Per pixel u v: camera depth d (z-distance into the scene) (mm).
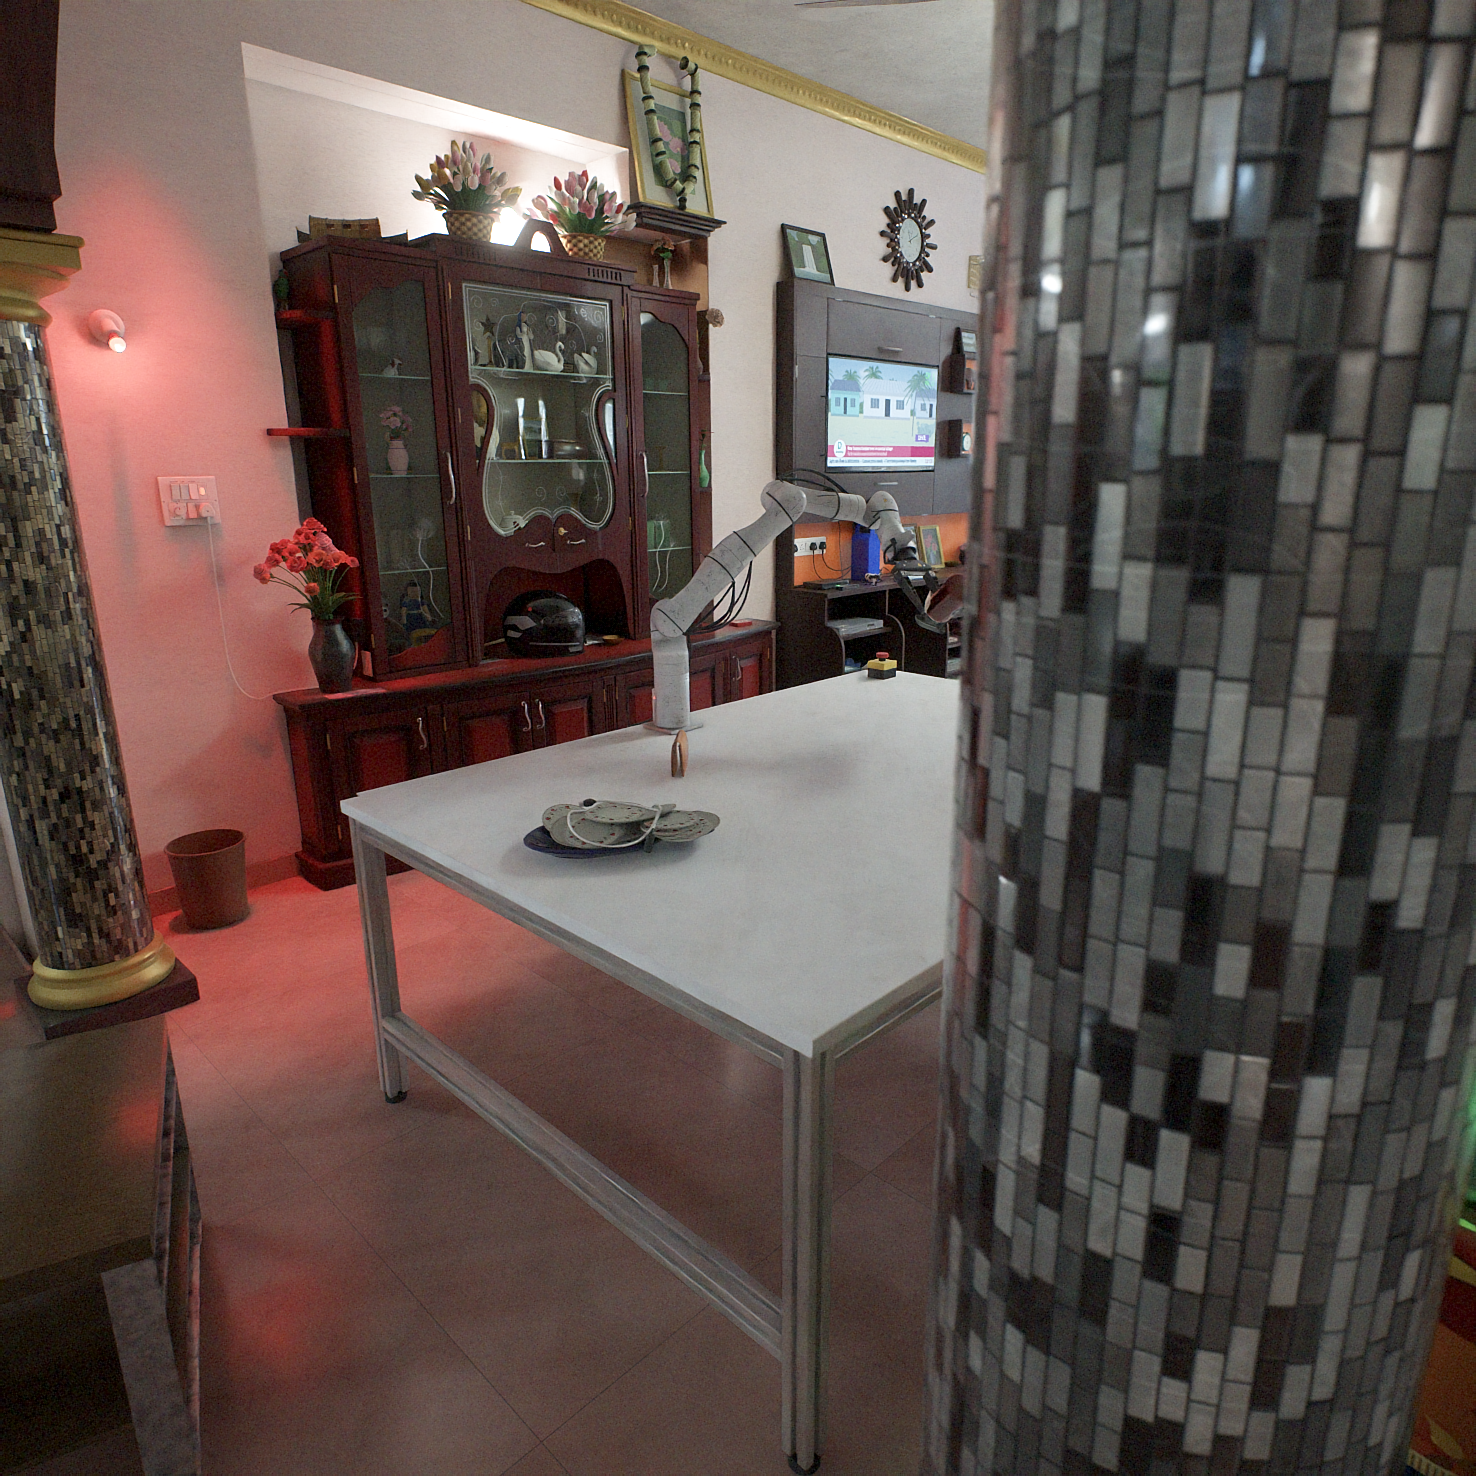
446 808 2020
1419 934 380
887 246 5163
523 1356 1600
